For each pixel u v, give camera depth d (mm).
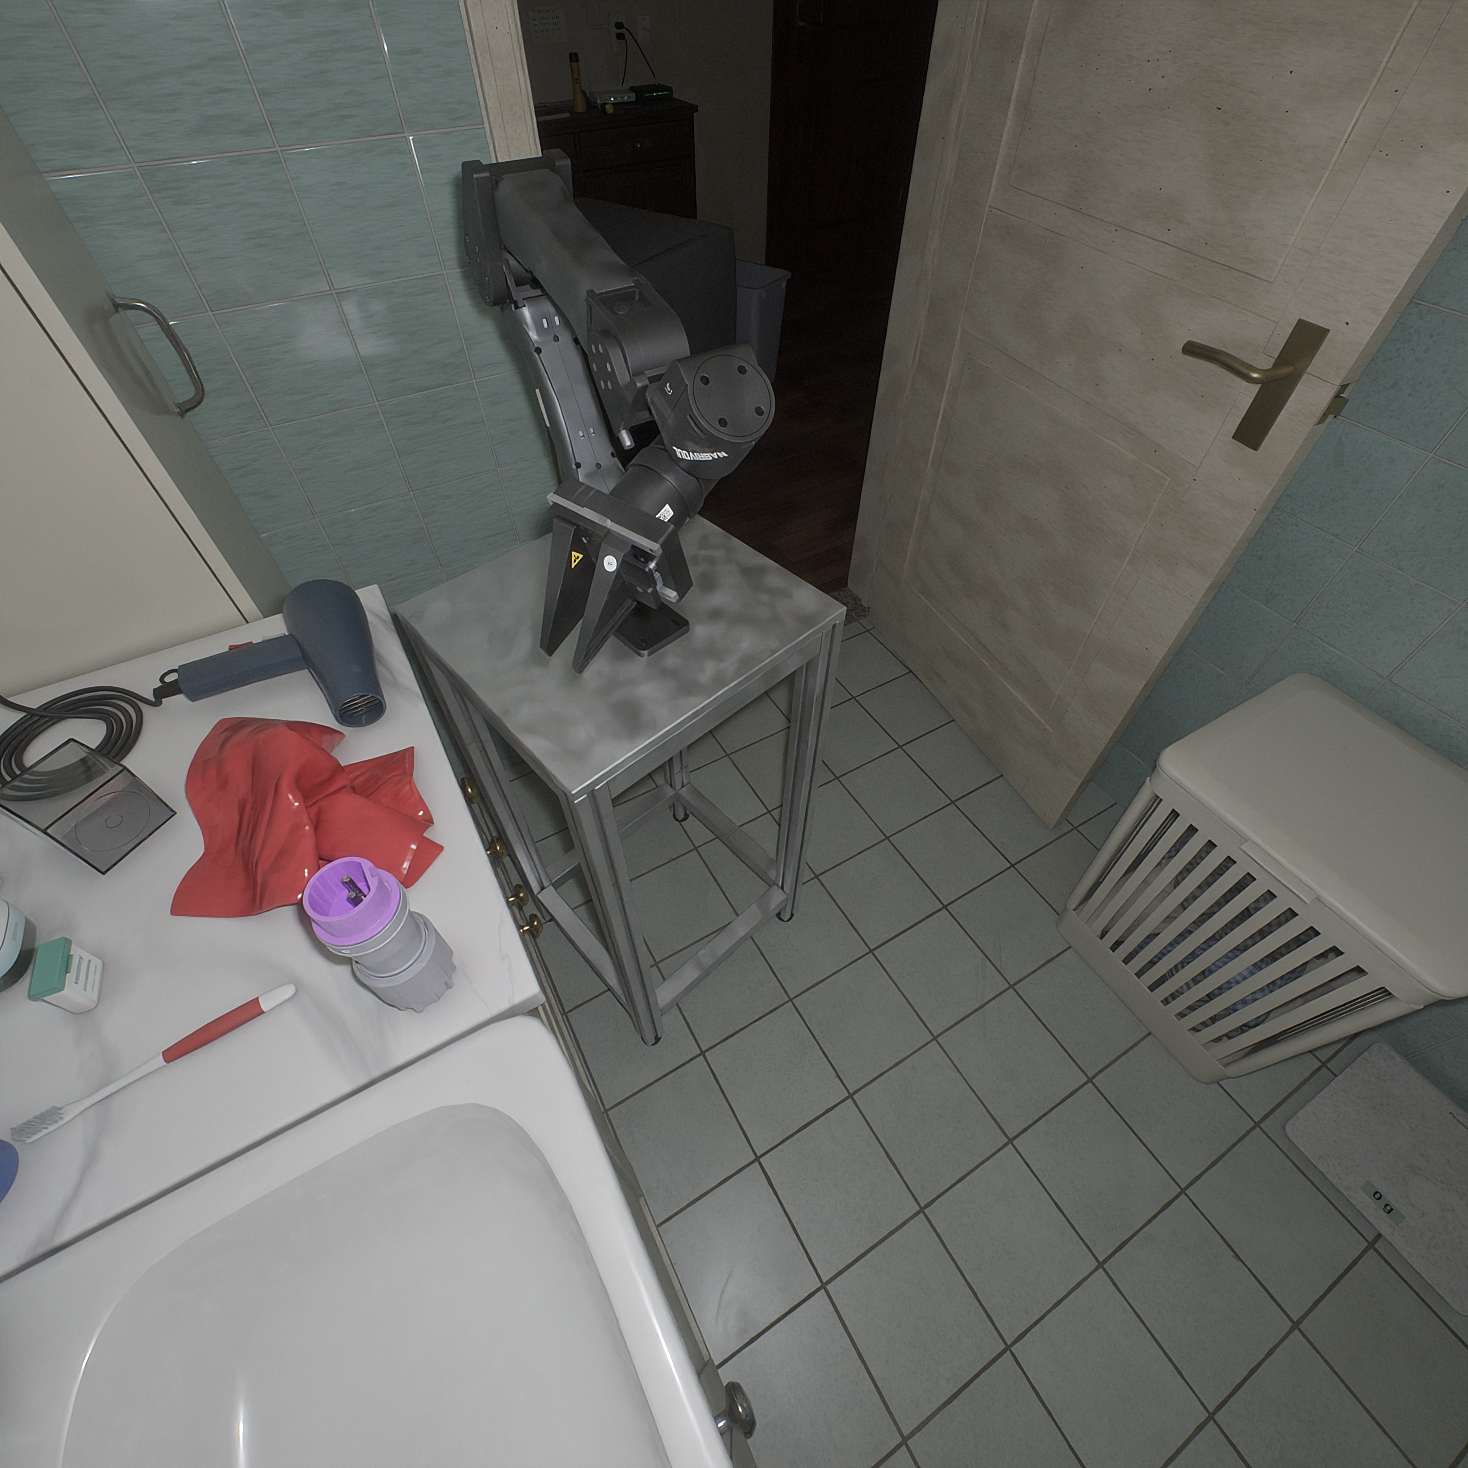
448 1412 512
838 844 1624
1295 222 848
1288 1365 1044
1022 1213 1167
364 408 1073
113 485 716
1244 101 857
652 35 2973
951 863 1591
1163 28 912
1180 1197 1180
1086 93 1029
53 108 740
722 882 1563
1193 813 1047
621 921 925
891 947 1464
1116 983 1377
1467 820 977
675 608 862
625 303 520
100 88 747
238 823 654
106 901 626
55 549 727
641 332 496
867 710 1892
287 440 1050
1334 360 854
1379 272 790
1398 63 730
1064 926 1450
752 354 458
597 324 513
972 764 1772
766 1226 1157
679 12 3037
